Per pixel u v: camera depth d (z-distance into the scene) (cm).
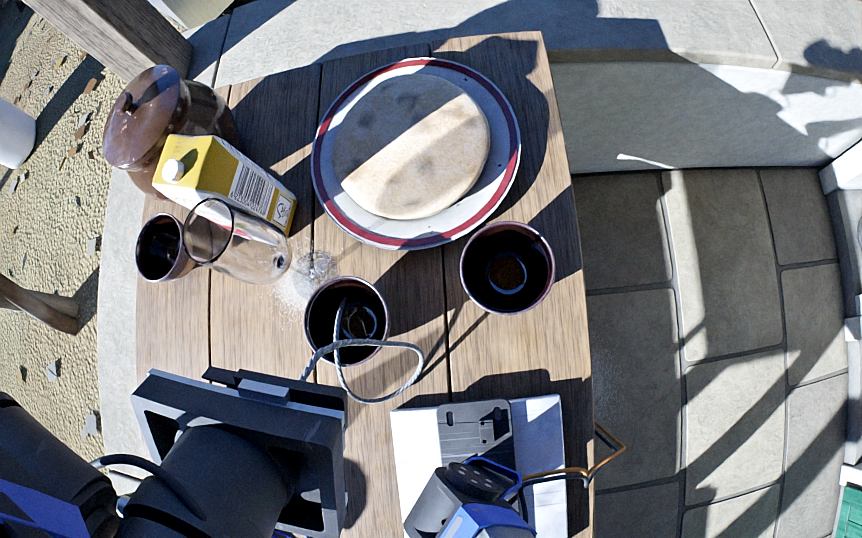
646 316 118.5
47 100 191.6
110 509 12.1
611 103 88.8
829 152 103.2
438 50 56.1
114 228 79.4
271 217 47.8
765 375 108.1
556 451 43.0
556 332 47.0
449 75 53.2
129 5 60.7
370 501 46.2
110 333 74.6
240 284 53.8
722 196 121.0
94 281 152.8
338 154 50.9
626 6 71.1
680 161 119.1
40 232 167.4
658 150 112.0
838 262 109.2
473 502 30.0
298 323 51.6
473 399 47.0
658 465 109.2
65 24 51.9
